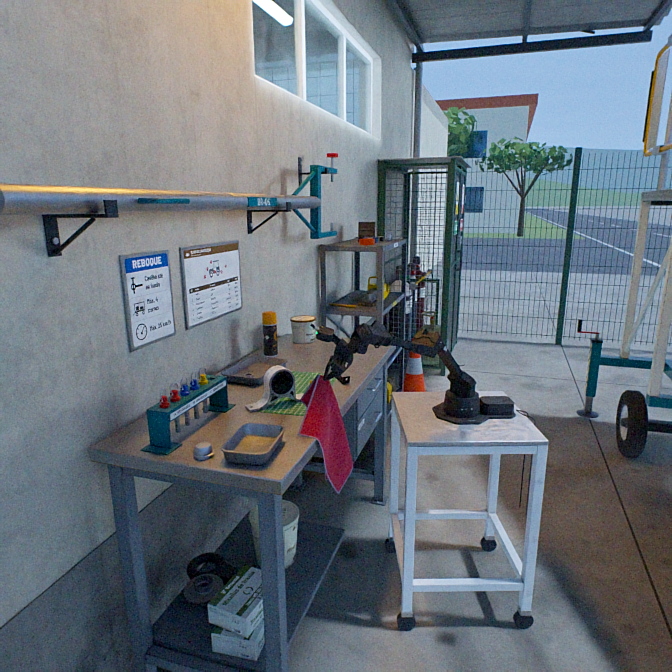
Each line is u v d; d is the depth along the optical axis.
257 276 2.412
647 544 2.376
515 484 2.892
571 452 3.261
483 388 4.405
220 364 2.146
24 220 1.226
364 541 2.410
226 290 2.133
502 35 5.209
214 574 1.903
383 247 3.048
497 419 1.880
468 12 4.599
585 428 3.608
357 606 2.020
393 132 4.937
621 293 9.027
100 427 1.512
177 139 1.763
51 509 1.363
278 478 1.277
